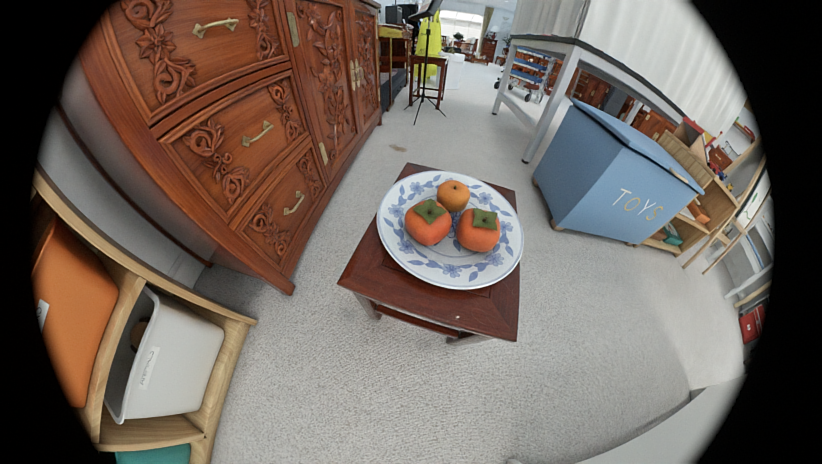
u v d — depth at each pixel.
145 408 0.120
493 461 0.278
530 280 0.574
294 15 0.268
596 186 0.477
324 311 0.510
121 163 0.132
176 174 0.175
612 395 0.317
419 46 1.898
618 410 0.282
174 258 0.442
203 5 0.099
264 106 0.313
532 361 0.424
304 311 0.506
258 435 0.290
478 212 0.275
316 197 0.617
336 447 0.304
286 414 0.338
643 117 1.511
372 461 0.289
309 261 0.605
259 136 0.302
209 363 0.314
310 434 0.316
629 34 0.282
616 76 0.468
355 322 0.497
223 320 0.404
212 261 0.471
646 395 0.275
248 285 0.539
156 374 0.171
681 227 0.577
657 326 0.411
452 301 0.255
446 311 0.247
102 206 0.186
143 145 0.116
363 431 0.333
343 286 0.270
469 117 1.420
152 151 0.131
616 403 0.298
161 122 0.131
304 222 0.557
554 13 0.478
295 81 0.371
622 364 0.367
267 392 0.363
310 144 0.512
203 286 0.518
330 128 0.615
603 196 0.496
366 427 0.340
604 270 0.588
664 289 0.503
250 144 0.309
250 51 0.225
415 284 0.270
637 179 0.396
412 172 0.427
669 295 0.480
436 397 0.386
